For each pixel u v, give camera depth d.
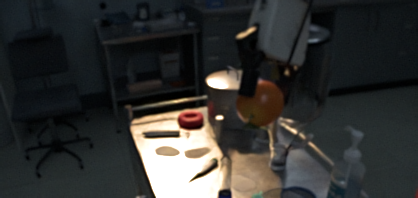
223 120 1.222
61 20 3.056
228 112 1.198
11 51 2.569
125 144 2.975
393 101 3.301
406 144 2.710
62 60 2.676
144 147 1.183
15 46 2.559
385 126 2.942
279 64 0.632
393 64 3.317
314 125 3.018
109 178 2.619
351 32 3.041
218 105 1.200
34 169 2.785
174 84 3.127
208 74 2.992
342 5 2.888
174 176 1.047
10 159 2.930
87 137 2.899
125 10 3.125
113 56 3.325
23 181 2.670
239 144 1.157
